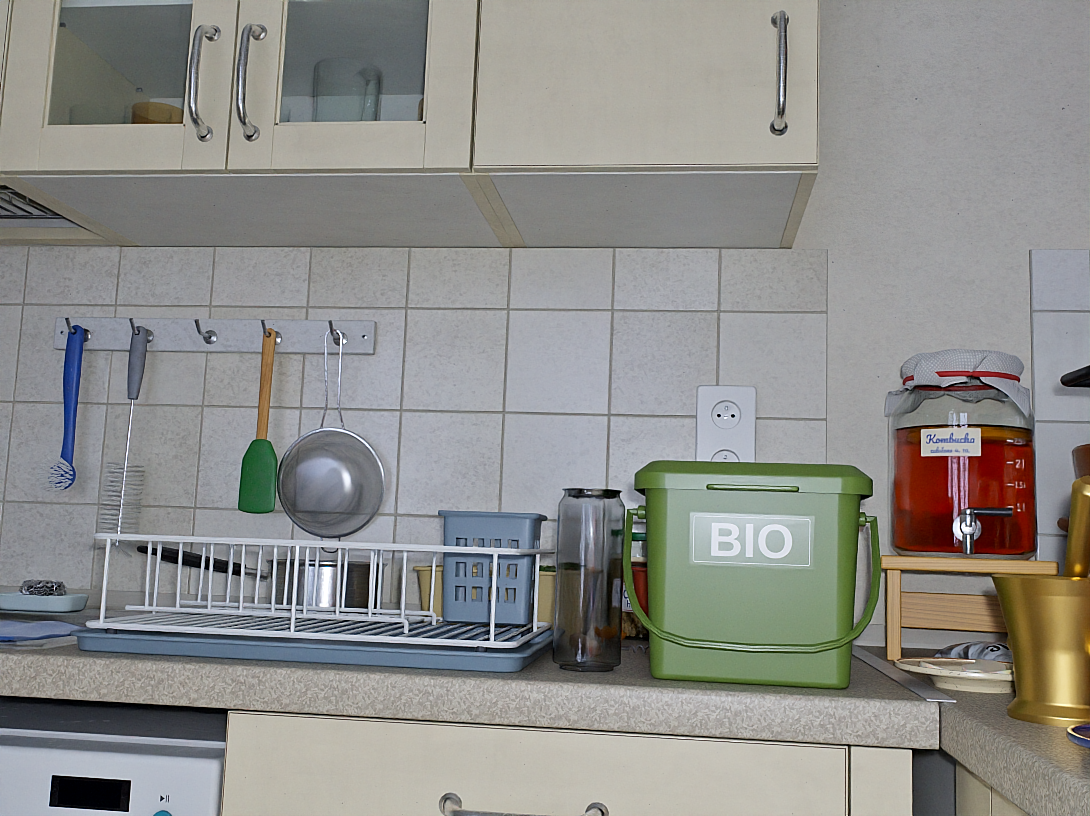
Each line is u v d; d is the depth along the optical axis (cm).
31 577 163.5
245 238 161.8
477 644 100.3
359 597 140.4
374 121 130.8
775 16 124.7
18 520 164.9
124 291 167.6
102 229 159.8
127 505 163.4
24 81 136.8
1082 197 152.6
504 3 130.3
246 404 162.9
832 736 90.5
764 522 97.9
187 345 163.5
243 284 165.4
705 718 91.9
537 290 159.7
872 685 100.5
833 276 155.4
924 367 130.0
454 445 158.2
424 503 157.7
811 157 123.4
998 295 152.3
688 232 150.4
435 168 128.9
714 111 125.5
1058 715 79.3
